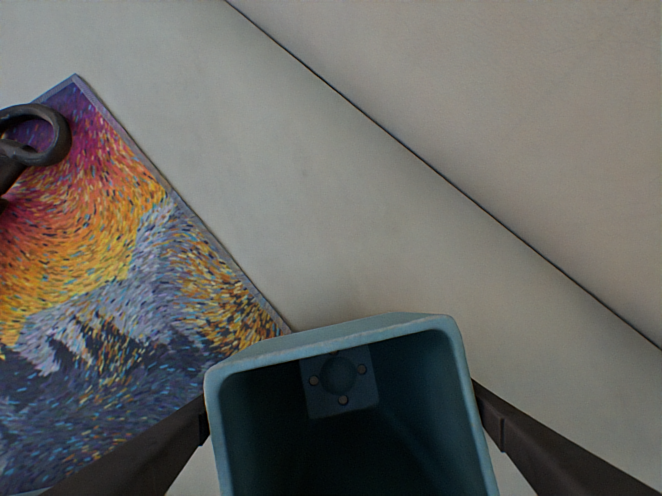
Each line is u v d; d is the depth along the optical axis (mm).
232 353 167
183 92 186
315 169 184
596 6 80
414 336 118
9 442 156
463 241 184
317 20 154
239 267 175
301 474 134
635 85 87
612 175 114
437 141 167
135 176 176
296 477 132
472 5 99
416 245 182
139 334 166
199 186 179
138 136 181
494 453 170
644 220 121
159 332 166
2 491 153
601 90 94
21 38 185
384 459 134
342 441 148
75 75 182
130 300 168
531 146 128
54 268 168
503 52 104
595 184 122
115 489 55
